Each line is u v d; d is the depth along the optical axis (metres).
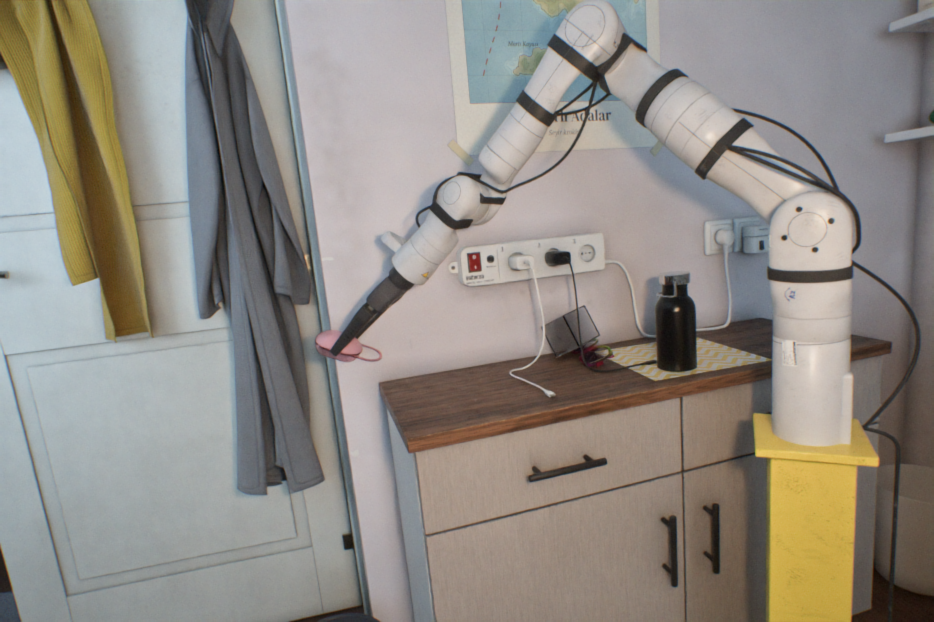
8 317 1.299
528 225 1.249
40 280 1.302
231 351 1.424
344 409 1.191
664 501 1.033
